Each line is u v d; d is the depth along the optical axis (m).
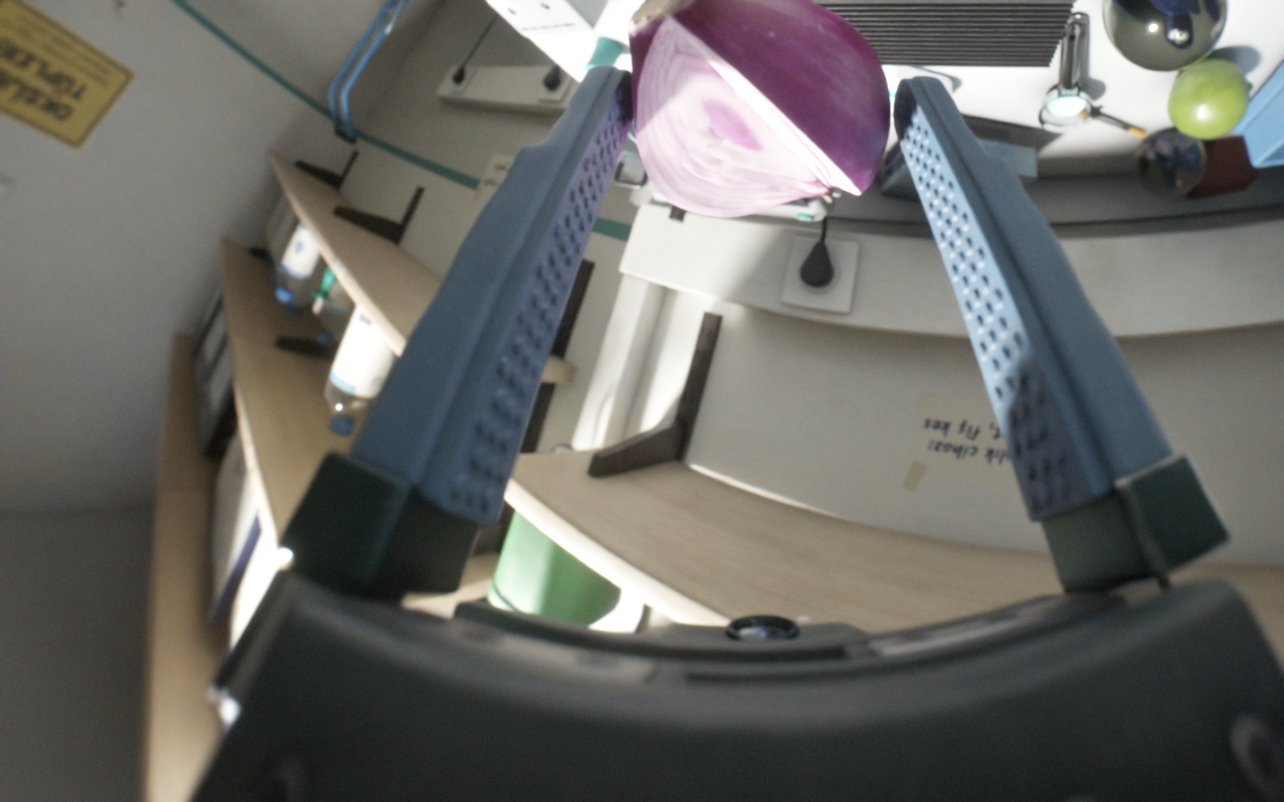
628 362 0.490
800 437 0.399
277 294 0.523
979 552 0.232
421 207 0.923
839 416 0.403
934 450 0.340
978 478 0.302
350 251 0.529
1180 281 0.299
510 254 0.056
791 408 0.427
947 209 0.080
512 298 0.050
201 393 0.423
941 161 0.085
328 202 0.827
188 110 0.770
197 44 0.816
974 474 0.306
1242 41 0.230
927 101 0.102
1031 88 0.339
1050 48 0.212
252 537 0.216
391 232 0.856
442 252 0.796
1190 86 0.245
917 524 0.289
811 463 0.373
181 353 0.526
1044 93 0.340
